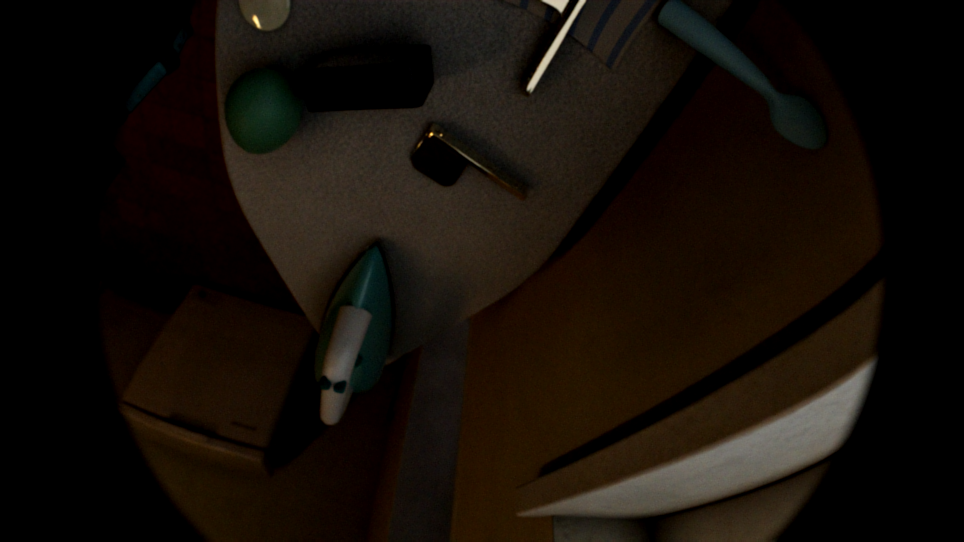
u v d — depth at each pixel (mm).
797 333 179
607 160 320
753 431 161
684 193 305
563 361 420
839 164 174
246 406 1547
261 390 1622
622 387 309
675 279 287
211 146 1266
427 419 1521
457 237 396
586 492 264
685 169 311
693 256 275
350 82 221
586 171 330
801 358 148
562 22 228
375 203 367
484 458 559
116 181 1376
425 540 1205
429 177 335
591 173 331
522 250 406
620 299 351
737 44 278
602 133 302
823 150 186
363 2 236
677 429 205
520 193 328
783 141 217
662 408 258
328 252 422
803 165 199
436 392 1620
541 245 399
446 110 294
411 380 1757
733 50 200
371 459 2035
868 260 148
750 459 197
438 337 1820
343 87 224
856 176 162
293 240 410
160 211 1510
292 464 1850
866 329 121
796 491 235
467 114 296
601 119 293
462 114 296
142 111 1141
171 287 1889
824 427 164
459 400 1636
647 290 316
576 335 410
